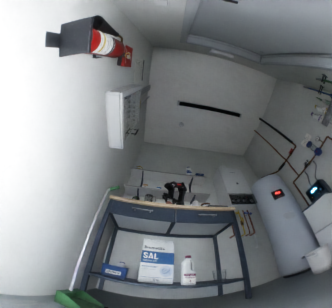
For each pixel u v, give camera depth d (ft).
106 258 2.923
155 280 2.081
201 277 2.790
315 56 1.459
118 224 3.733
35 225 0.929
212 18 2.067
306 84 3.615
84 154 2.103
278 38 1.826
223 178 5.696
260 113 7.378
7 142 0.654
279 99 5.820
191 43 3.955
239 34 2.586
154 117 8.174
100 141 2.682
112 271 1.990
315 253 1.173
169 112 7.921
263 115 7.407
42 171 1.144
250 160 8.488
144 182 6.183
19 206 0.761
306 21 0.670
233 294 1.939
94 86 1.951
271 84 6.097
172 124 8.403
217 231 3.758
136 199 3.609
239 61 5.142
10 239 0.528
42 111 1.026
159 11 1.686
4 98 0.530
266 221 3.885
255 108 7.225
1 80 0.439
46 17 0.487
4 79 0.463
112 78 2.534
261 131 7.578
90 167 2.375
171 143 9.287
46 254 0.955
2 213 0.536
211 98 7.189
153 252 2.727
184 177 6.087
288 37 1.527
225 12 1.612
